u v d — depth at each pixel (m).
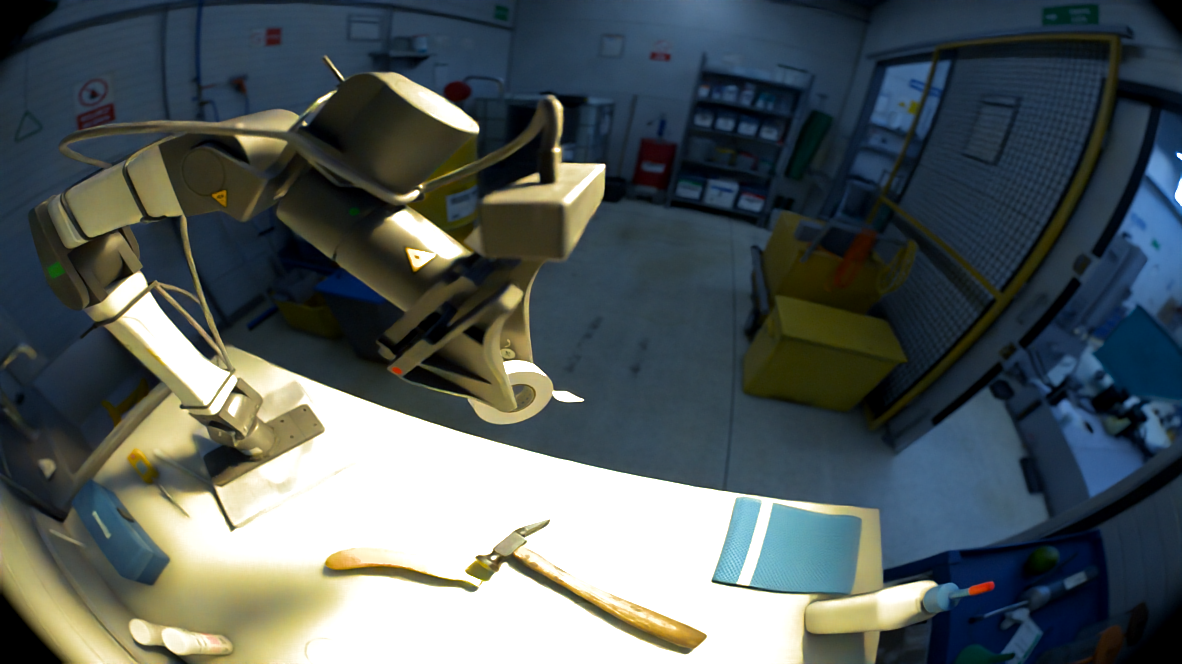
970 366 1.192
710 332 2.168
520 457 0.494
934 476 1.362
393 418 0.517
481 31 2.706
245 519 0.316
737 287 2.646
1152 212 1.754
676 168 3.572
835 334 1.488
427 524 0.389
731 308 2.406
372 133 0.141
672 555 0.389
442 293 0.181
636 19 2.841
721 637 0.290
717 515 0.440
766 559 0.377
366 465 0.443
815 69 2.804
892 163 3.267
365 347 1.602
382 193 0.163
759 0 2.381
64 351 0.436
